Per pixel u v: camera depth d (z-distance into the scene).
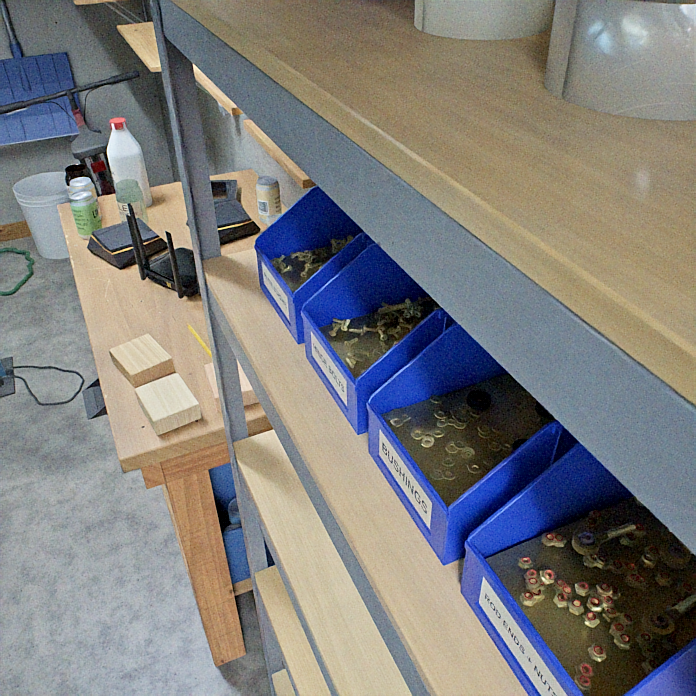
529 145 0.300
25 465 2.415
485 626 0.498
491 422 0.603
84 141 2.460
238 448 1.155
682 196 0.255
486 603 0.485
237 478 1.174
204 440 1.253
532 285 0.239
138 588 2.009
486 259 0.262
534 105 0.343
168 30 0.713
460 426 0.597
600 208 0.248
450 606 0.517
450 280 0.292
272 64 0.434
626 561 0.495
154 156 3.856
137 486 2.327
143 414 1.287
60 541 2.150
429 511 0.540
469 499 0.505
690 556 0.474
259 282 0.883
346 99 0.357
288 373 0.745
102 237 1.755
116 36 3.442
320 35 0.472
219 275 0.915
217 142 2.658
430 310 0.764
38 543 2.145
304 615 0.910
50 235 3.511
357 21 0.505
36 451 2.470
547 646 0.422
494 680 0.471
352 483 0.617
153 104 3.698
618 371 0.209
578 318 0.221
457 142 0.304
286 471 1.111
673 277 0.209
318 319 0.741
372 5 0.551
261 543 1.357
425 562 0.548
